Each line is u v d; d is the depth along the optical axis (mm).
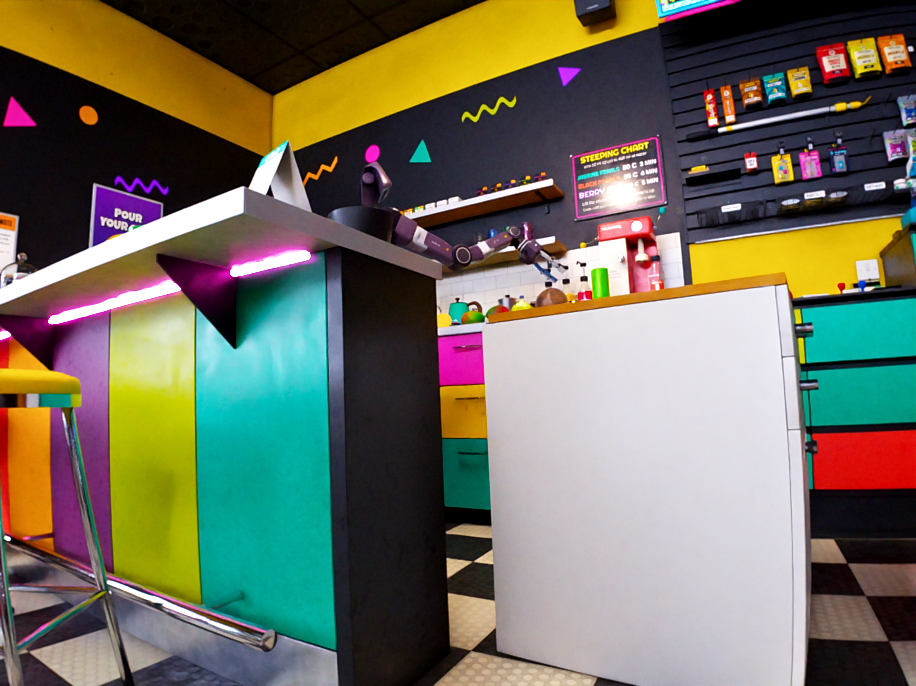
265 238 894
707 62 2456
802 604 816
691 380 953
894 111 2035
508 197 2813
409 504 1077
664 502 970
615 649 1006
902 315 1660
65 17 2635
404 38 3441
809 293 2219
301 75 3844
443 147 3232
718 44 2431
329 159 3713
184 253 955
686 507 946
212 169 3539
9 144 2400
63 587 927
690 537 938
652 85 2610
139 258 967
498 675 1059
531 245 2275
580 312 1089
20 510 1647
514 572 1150
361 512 943
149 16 3035
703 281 2451
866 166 2097
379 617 961
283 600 978
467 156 3142
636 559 994
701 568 922
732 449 905
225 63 3619
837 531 1779
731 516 898
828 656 987
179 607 933
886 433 1667
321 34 3390
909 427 1641
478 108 3122
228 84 3688
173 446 1179
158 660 1121
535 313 1150
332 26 3320
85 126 2763
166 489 1186
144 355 1261
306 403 973
